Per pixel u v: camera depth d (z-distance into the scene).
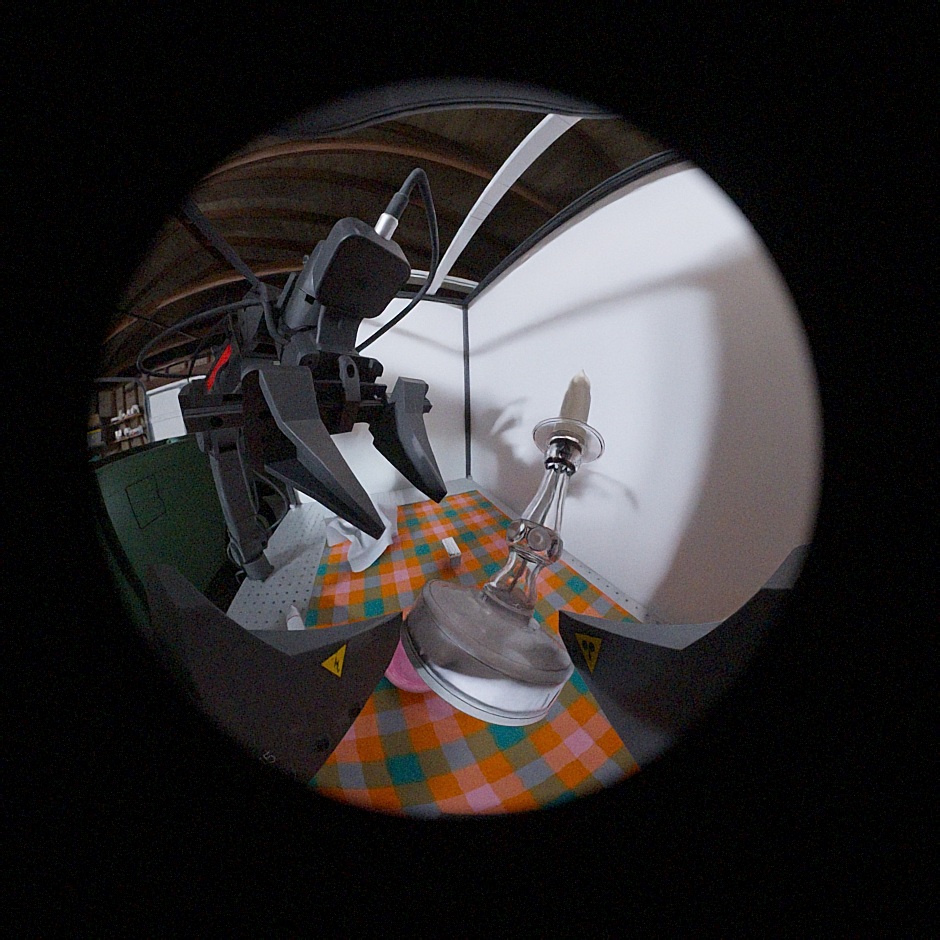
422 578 0.383
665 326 0.191
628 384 0.271
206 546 0.508
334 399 0.109
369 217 1.289
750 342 0.084
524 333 0.489
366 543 0.466
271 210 0.884
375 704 0.144
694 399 0.176
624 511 0.297
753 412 0.100
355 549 0.441
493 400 0.683
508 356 0.570
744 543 0.103
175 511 0.377
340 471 0.071
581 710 0.117
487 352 0.674
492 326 0.620
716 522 0.149
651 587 0.231
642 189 0.109
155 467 0.303
